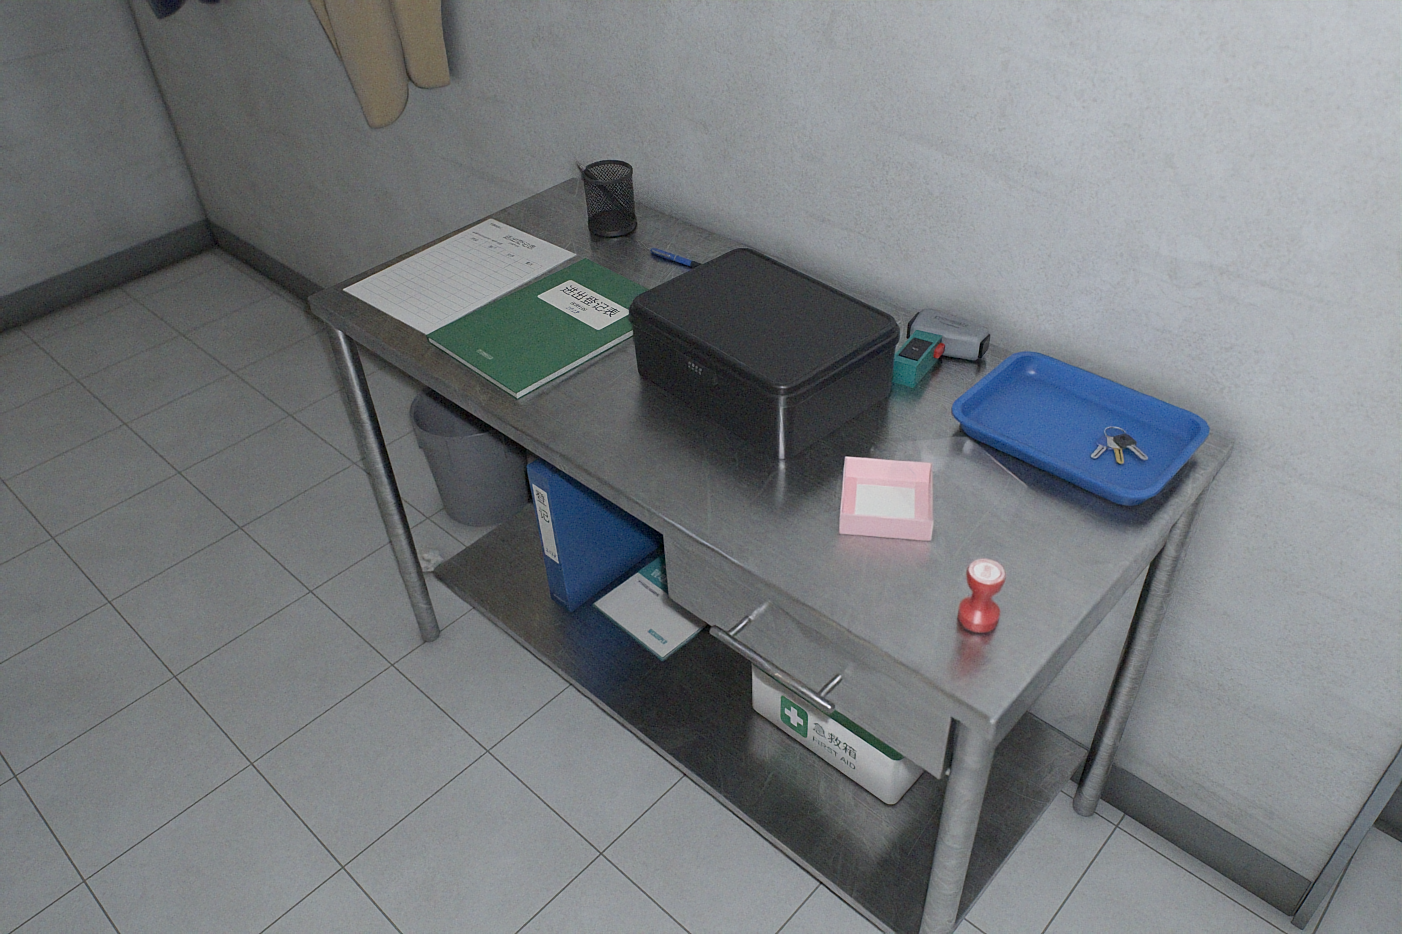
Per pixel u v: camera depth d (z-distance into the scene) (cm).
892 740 111.8
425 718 195.9
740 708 174.0
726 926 163.2
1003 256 138.2
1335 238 109.2
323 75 240.2
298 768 188.5
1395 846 169.0
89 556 233.4
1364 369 113.7
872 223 150.7
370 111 202.7
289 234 299.2
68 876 174.0
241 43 260.8
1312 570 129.7
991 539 115.4
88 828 180.7
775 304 134.9
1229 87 109.1
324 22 206.4
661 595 193.1
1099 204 125.4
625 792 182.1
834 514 119.5
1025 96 125.1
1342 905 161.9
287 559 230.2
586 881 169.8
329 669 205.8
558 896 168.0
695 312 134.1
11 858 176.9
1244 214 114.4
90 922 167.7
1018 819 156.5
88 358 296.1
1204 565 140.3
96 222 315.3
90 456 261.3
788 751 167.2
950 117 133.5
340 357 167.1
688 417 134.6
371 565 227.7
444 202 230.8
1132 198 122.2
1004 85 126.3
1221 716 151.0
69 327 309.6
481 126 206.5
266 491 248.3
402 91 203.1
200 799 184.3
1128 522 116.6
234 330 304.7
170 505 245.7
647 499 122.7
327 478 251.1
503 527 210.3
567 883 169.6
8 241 300.1
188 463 257.6
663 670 180.8
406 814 180.5
